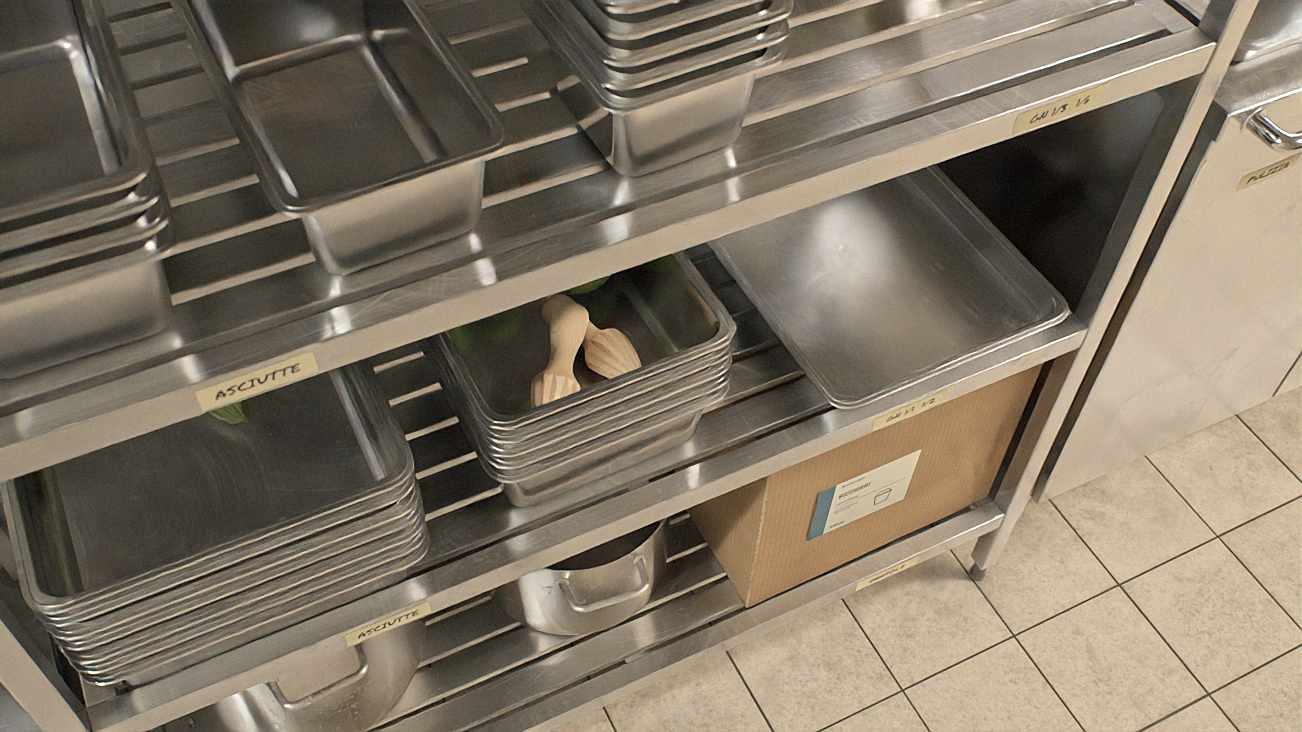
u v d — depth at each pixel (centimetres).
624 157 98.5
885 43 113.8
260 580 108.2
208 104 106.6
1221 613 190.7
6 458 84.3
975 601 191.0
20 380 87.1
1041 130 153.1
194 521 111.7
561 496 129.8
